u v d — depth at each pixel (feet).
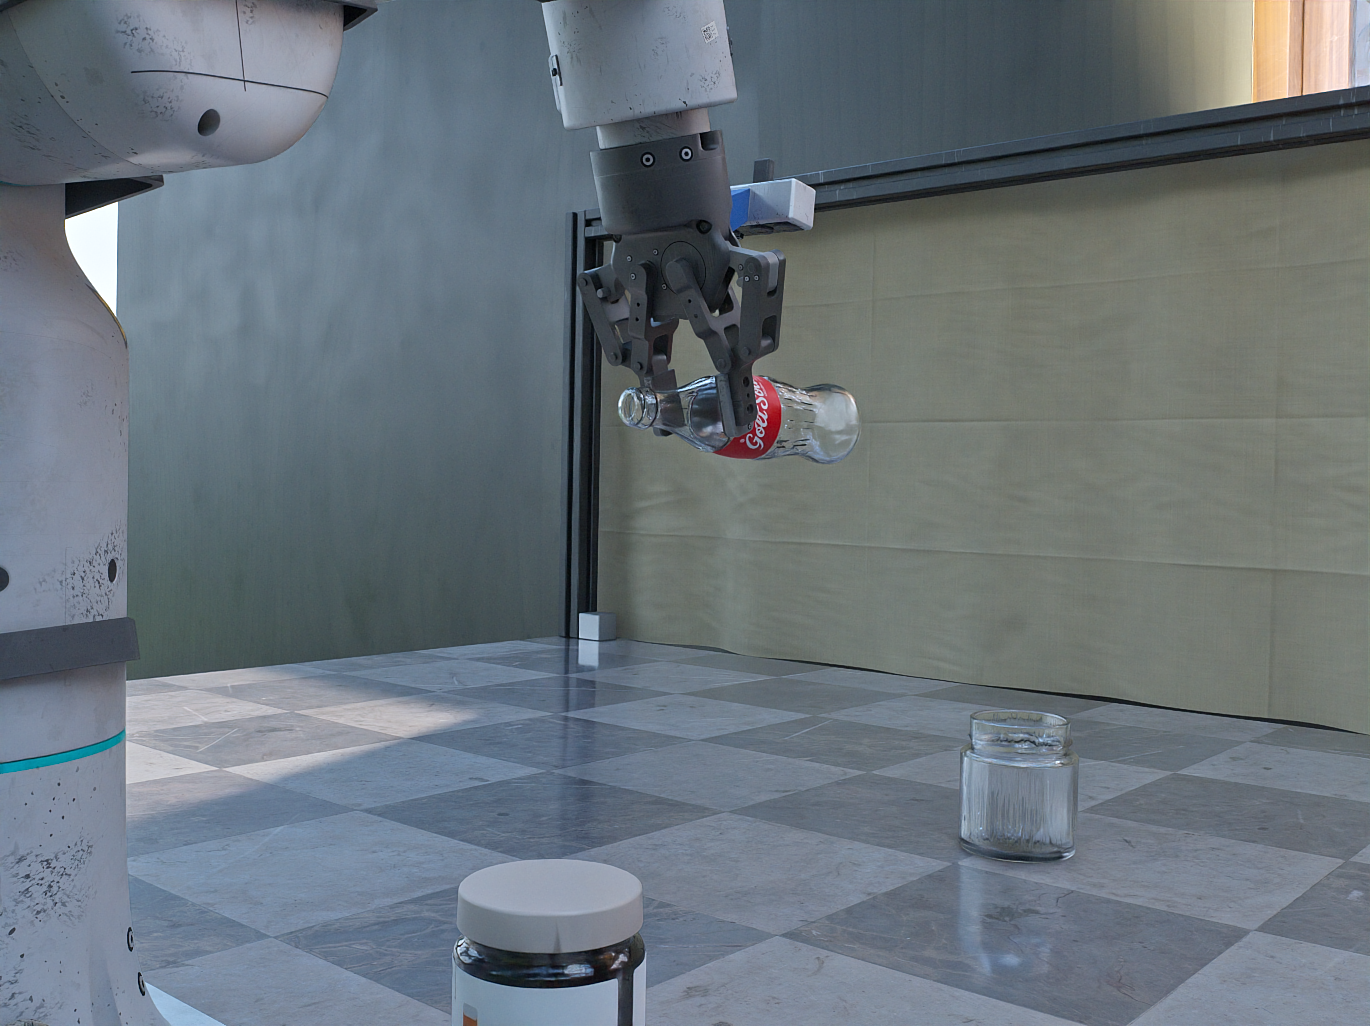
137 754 3.484
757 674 5.148
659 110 2.305
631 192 2.390
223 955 2.057
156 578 19.034
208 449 18.054
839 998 1.940
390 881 2.453
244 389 17.438
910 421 5.202
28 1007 1.353
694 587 6.005
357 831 2.789
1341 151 4.185
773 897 2.406
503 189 14.030
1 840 1.337
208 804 2.983
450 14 14.606
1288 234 4.313
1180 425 4.527
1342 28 4.918
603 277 2.630
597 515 6.237
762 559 5.645
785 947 2.149
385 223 15.396
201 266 18.166
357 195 15.760
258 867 2.519
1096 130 4.520
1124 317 4.693
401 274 15.198
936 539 5.122
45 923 1.375
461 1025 1.513
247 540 17.403
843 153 6.226
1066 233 4.825
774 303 2.444
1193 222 4.492
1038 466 4.893
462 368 14.485
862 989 1.976
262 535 17.161
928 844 2.777
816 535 5.537
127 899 1.532
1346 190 4.174
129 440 19.561
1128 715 4.379
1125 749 3.813
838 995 1.951
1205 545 4.475
